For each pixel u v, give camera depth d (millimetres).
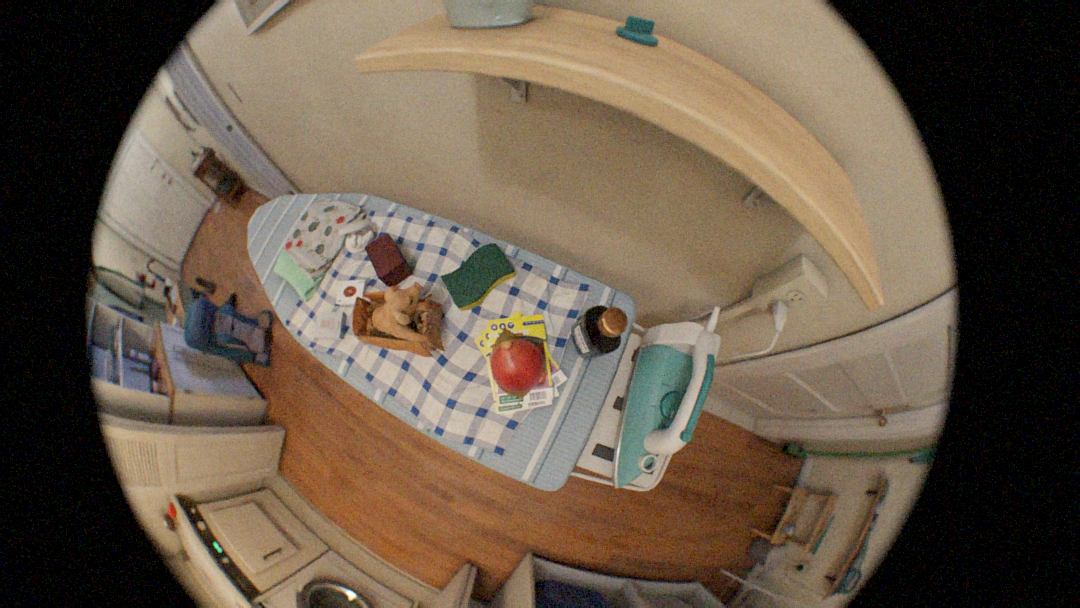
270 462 1000
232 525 471
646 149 251
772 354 448
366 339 340
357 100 331
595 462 391
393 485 1112
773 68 81
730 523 997
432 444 1180
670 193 290
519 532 1059
